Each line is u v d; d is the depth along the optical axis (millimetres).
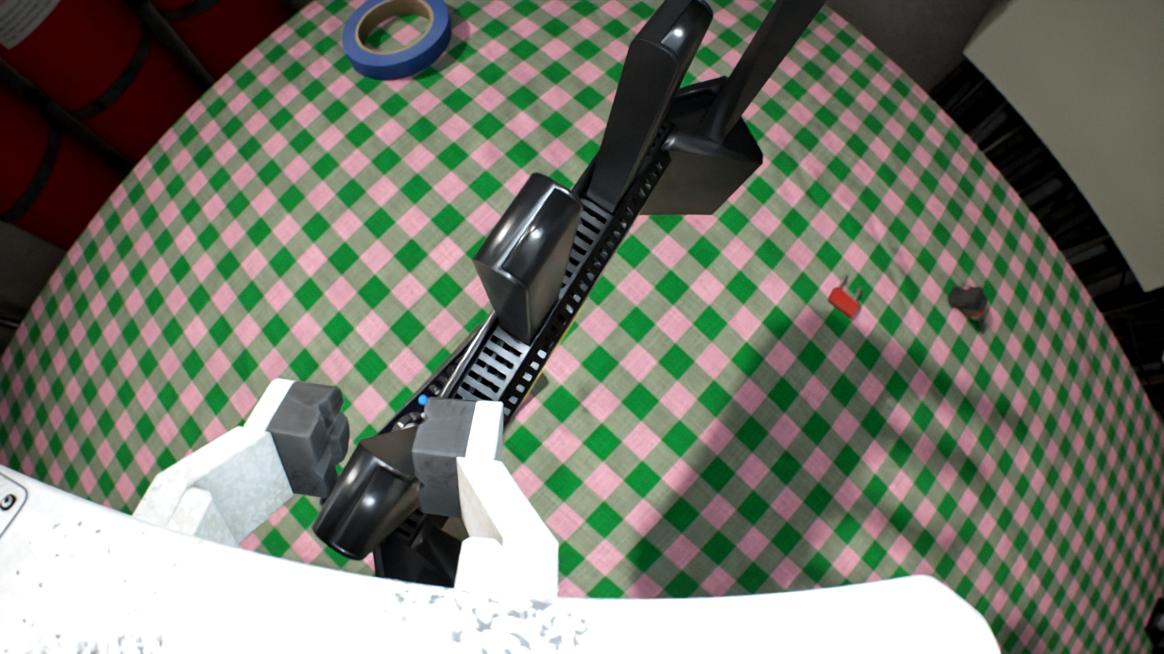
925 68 893
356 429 413
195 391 409
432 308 436
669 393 432
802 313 451
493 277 100
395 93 475
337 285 435
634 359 436
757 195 471
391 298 436
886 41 922
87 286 420
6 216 693
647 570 403
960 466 431
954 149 503
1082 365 462
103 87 734
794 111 494
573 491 413
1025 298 472
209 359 416
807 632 56
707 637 56
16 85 690
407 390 422
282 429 88
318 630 50
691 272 453
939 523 419
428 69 482
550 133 472
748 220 465
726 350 441
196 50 948
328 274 437
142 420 399
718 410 431
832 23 526
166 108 931
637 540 408
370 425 415
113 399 400
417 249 445
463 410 99
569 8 505
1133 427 451
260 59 480
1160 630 378
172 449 397
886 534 416
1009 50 498
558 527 407
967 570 410
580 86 484
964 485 427
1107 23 346
